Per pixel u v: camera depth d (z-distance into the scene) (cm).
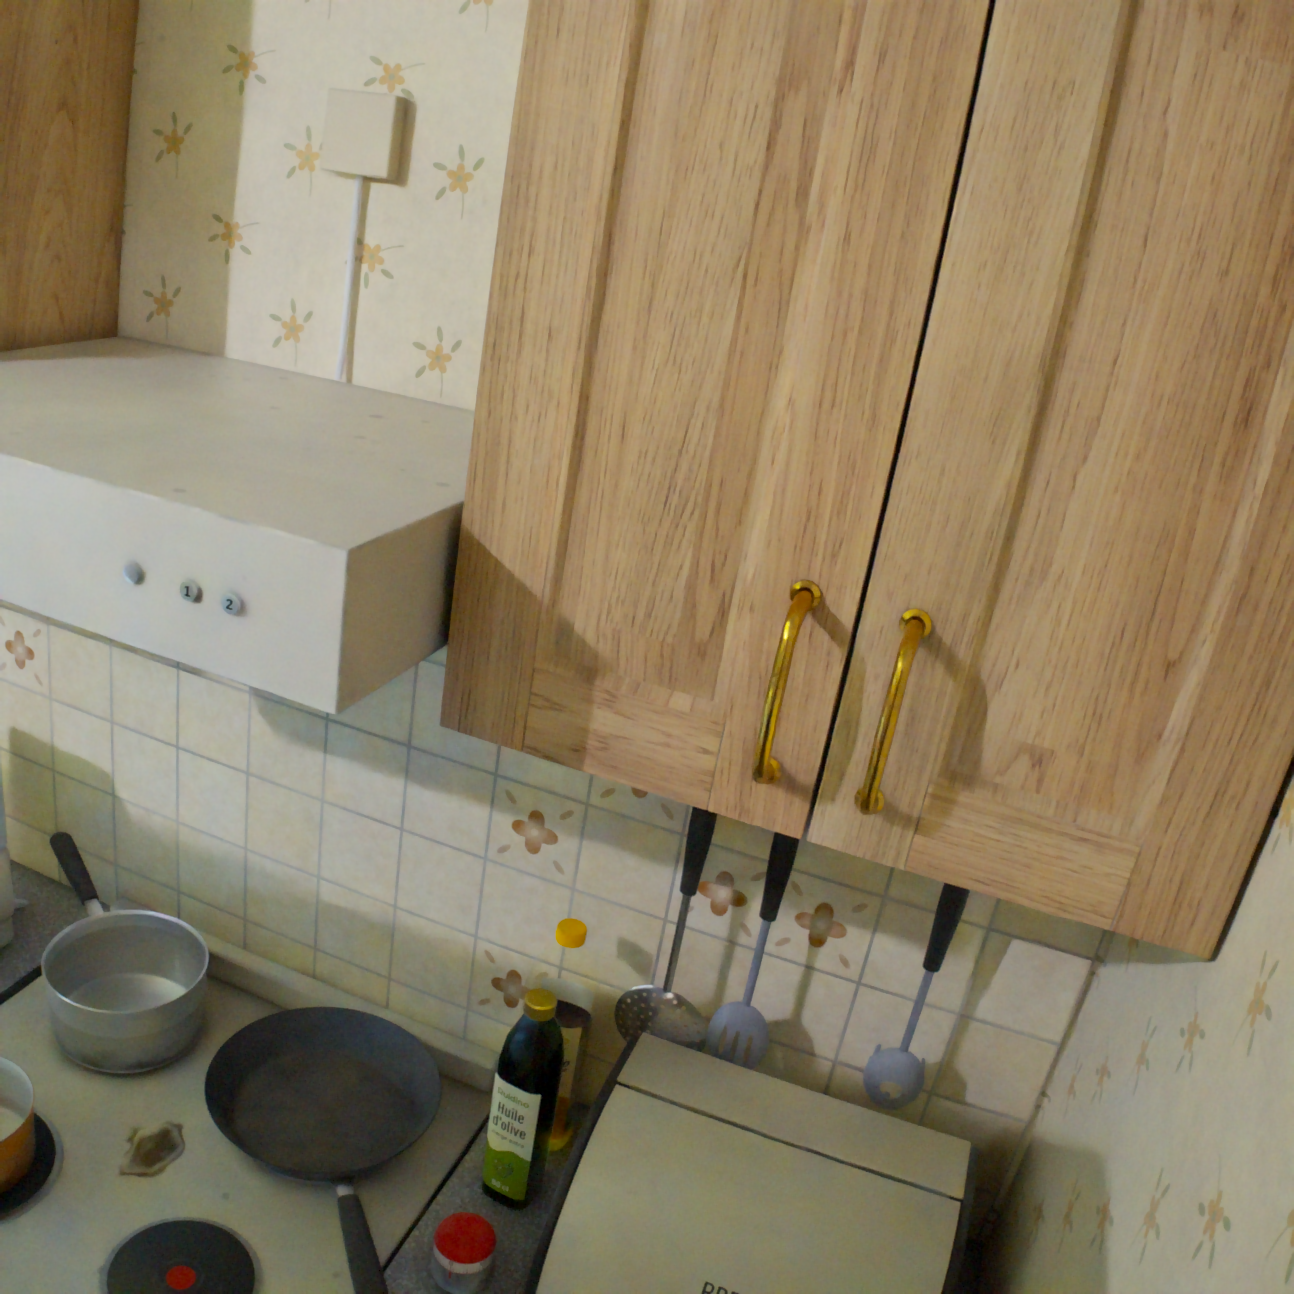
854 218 68.4
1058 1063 116.2
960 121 64.8
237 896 146.5
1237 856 71.5
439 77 107.8
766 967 123.4
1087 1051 106.1
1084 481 68.6
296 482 83.3
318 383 117.6
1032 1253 100.2
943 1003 117.7
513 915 132.4
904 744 76.9
